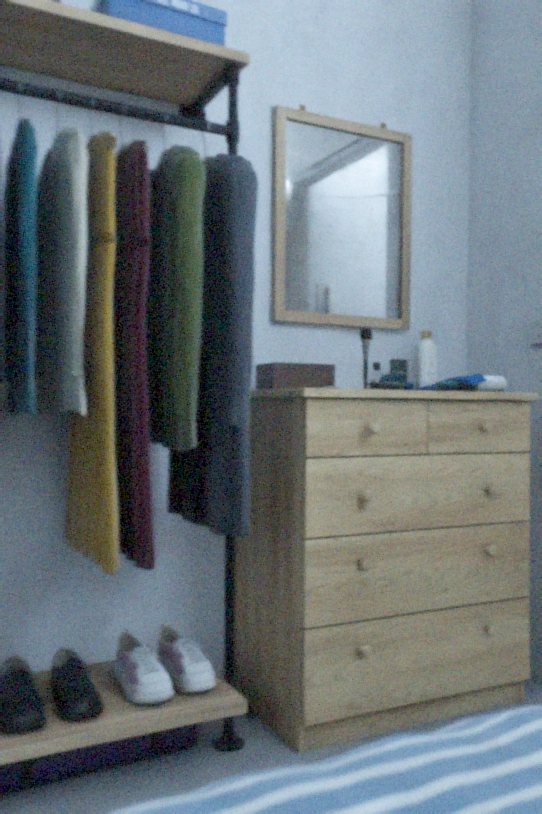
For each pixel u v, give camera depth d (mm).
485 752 626
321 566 1862
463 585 2076
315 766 608
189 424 1612
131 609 2087
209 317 1751
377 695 1943
